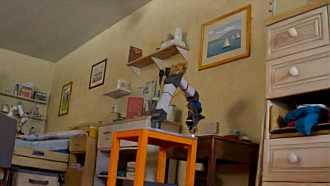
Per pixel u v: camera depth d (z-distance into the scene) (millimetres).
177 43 3276
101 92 4673
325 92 1729
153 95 3579
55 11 4579
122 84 3990
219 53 2939
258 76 2547
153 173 2878
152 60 3676
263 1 2667
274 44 1852
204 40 3140
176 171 3054
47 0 4294
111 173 2093
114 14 4540
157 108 2231
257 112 2480
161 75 3497
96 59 5072
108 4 4289
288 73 1679
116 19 4677
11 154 2916
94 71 5012
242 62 2710
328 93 1741
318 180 1469
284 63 1770
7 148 2860
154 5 4044
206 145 2172
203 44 3139
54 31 5234
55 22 4917
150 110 3515
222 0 3072
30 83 6223
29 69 6423
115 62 4531
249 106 2553
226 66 2846
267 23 1908
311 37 1669
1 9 4615
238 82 2698
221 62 2874
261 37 2606
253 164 2322
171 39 3591
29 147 3743
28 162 3659
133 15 4424
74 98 5446
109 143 3351
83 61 5488
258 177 1922
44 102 6278
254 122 2481
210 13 3169
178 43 3284
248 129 2511
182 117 3159
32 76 6439
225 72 2840
